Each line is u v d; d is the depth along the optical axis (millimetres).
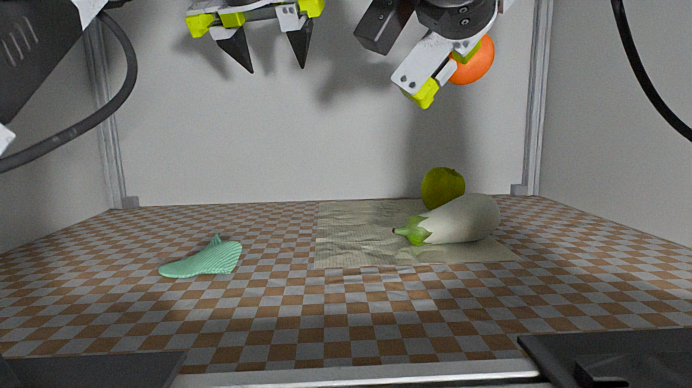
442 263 515
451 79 404
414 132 924
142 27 853
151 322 380
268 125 907
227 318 384
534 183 933
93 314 400
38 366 241
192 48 866
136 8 845
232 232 688
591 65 736
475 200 572
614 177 686
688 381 200
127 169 915
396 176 944
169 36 859
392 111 912
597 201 732
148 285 469
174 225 747
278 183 936
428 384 231
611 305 390
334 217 775
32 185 671
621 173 669
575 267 490
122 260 559
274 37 868
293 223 739
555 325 356
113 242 647
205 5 441
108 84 865
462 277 468
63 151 752
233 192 936
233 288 454
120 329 369
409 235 569
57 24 195
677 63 556
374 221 736
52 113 725
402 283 455
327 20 865
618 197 678
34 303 428
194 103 890
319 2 417
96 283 479
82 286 471
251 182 933
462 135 930
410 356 315
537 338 257
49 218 709
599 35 712
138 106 887
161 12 848
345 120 912
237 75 881
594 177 738
